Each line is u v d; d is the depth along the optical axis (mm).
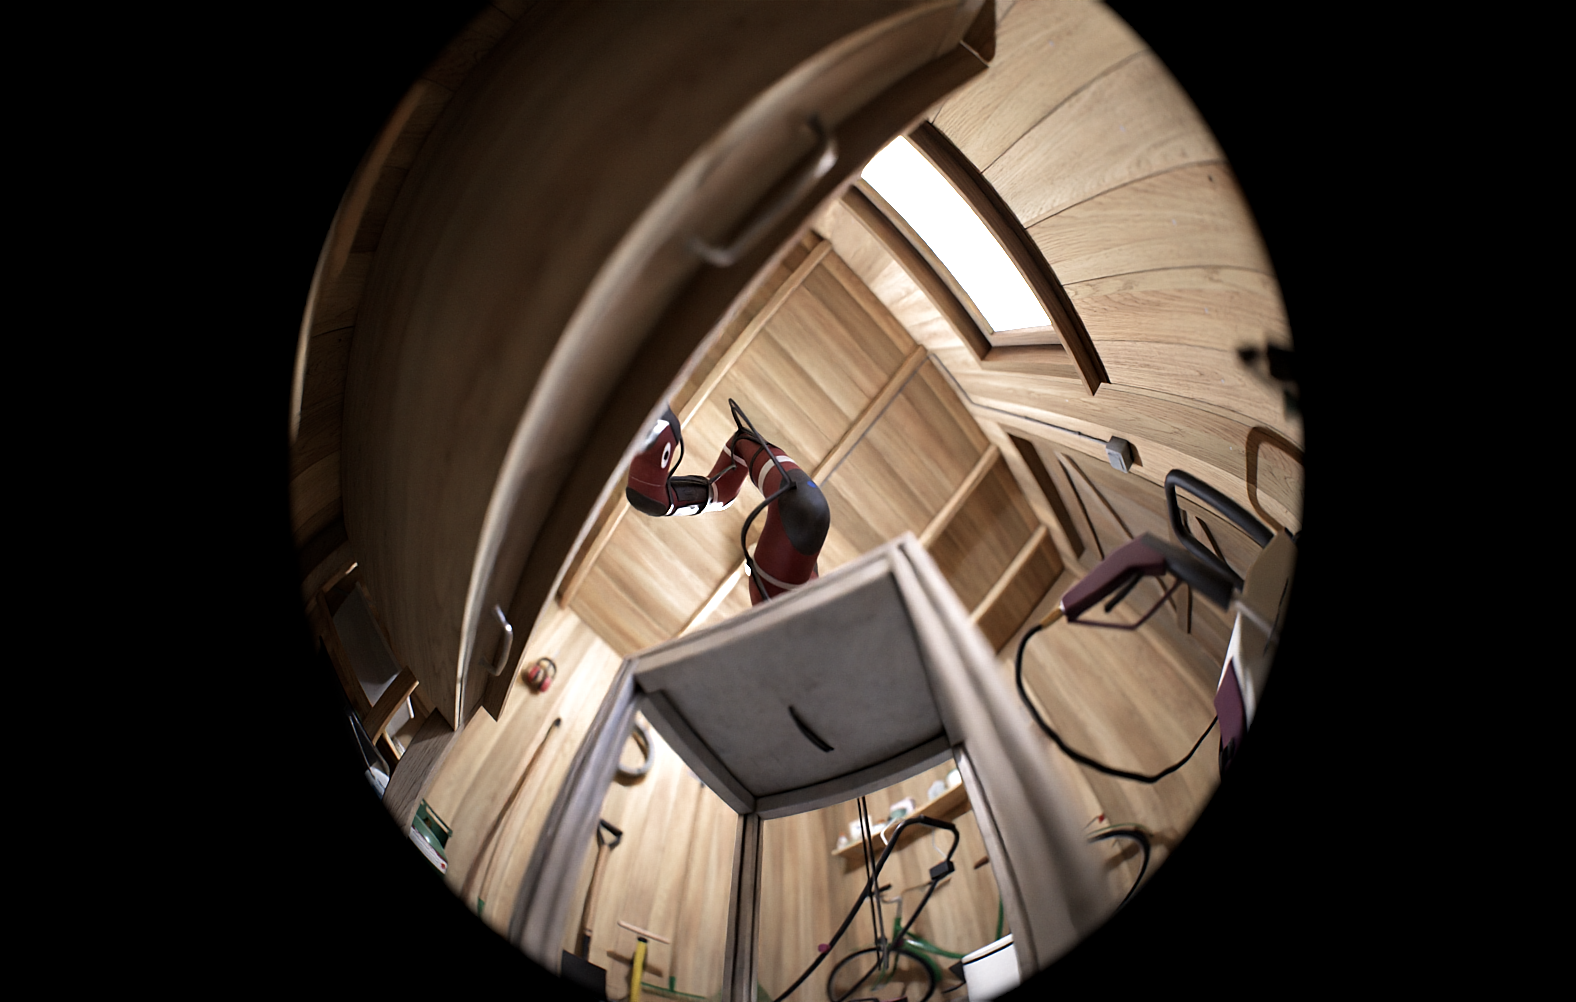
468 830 389
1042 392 972
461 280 197
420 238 177
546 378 222
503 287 203
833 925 1108
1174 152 102
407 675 341
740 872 395
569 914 426
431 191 164
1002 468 1891
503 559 318
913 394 1797
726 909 966
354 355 191
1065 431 964
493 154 171
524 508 311
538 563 413
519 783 838
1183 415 393
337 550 205
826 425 1799
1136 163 193
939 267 1123
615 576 1869
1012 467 1805
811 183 325
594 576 1864
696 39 163
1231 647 115
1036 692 1628
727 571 1894
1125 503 960
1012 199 510
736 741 514
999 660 2056
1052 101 247
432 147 141
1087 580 386
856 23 160
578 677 1589
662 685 442
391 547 256
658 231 222
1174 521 384
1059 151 319
